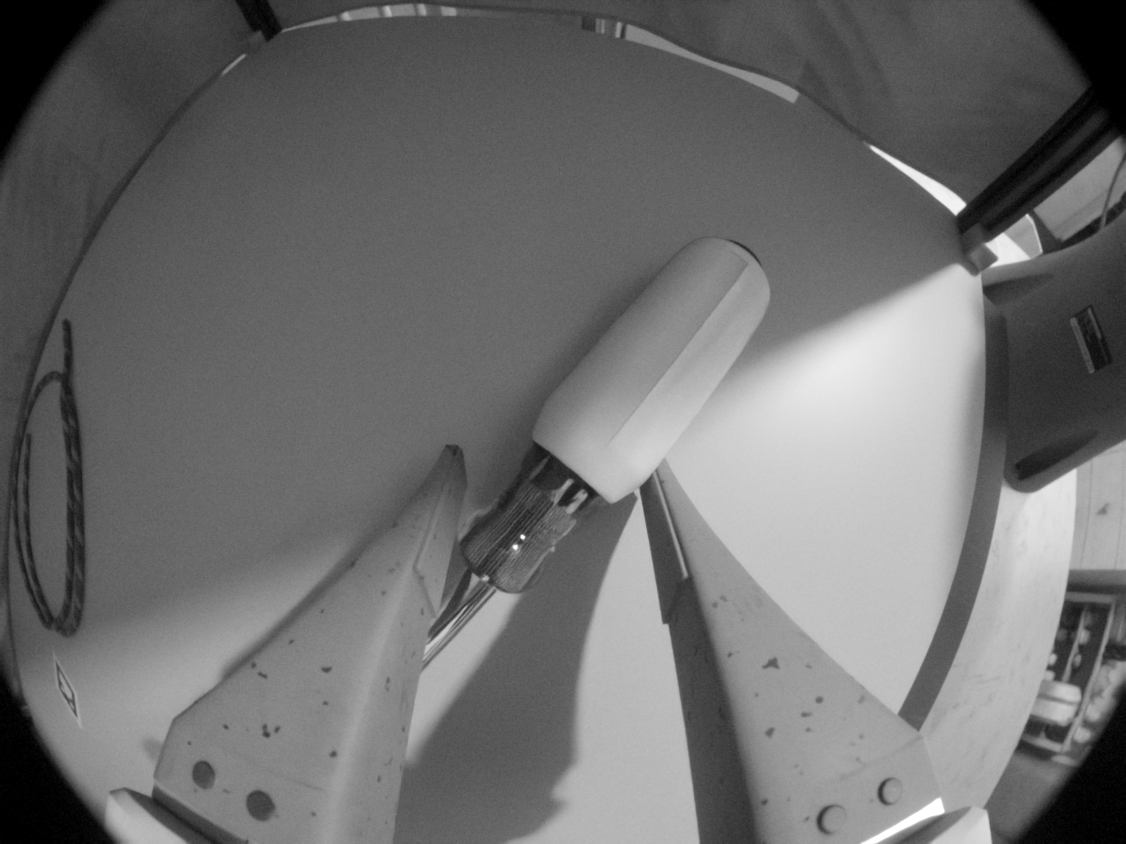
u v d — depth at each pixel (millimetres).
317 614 54
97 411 122
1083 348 119
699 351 93
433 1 182
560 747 101
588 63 161
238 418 122
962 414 123
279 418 122
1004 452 123
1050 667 641
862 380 126
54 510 108
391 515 116
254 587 109
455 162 144
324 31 187
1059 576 191
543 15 852
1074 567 612
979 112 92
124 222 151
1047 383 158
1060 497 211
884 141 148
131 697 89
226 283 134
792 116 156
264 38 188
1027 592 193
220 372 125
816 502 117
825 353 128
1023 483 203
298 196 143
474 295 131
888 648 105
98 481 114
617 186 141
